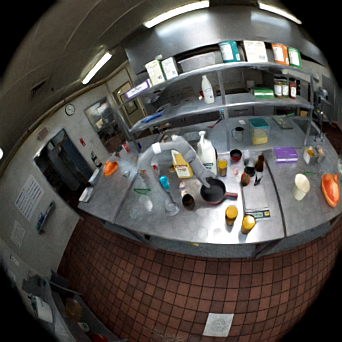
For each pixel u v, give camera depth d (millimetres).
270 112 1996
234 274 948
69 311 567
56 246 1698
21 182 1059
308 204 368
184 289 1052
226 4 633
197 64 715
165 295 1056
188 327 664
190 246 1204
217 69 640
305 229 305
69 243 2091
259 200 590
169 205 772
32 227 1176
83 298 1083
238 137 1069
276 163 724
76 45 724
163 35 1477
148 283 1228
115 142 6326
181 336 582
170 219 837
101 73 2613
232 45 509
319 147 413
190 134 1407
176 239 716
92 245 1976
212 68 646
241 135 1041
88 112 7953
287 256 680
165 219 853
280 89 546
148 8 744
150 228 844
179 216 826
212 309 754
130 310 955
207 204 801
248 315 492
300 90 1108
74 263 1717
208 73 2668
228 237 587
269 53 1439
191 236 691
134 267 1452
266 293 563
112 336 505
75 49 788
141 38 1569
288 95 592
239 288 801
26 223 1029
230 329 460
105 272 1476
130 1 474
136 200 1110
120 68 3101
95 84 2906
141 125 1225
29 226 1096
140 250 1634
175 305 928
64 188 5642
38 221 1388
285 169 642
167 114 1132
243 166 876
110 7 434
